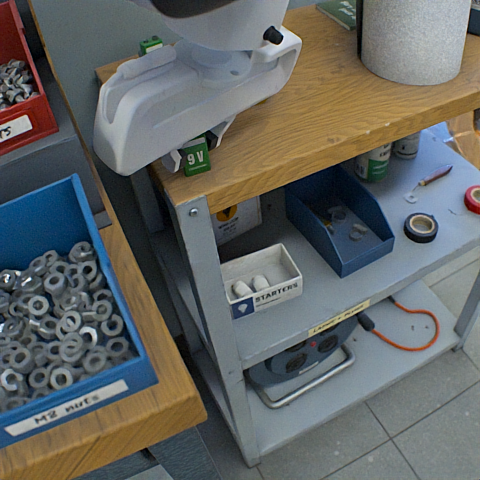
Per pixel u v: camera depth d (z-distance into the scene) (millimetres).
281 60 412
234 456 1061
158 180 469
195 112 369
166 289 1053
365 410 1100
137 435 252
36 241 300
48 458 230
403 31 491
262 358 700
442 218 817
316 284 754
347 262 731
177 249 835
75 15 600
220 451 1073
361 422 1081
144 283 302
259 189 469
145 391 251
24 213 283
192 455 382
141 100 310
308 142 478
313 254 795
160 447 346
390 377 1076
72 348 259
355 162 895
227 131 504
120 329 267
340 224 828
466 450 994
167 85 320
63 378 249
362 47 568
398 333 1152
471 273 1327
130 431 246
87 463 251
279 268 779
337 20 668
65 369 245
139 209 840
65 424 241
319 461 1031
